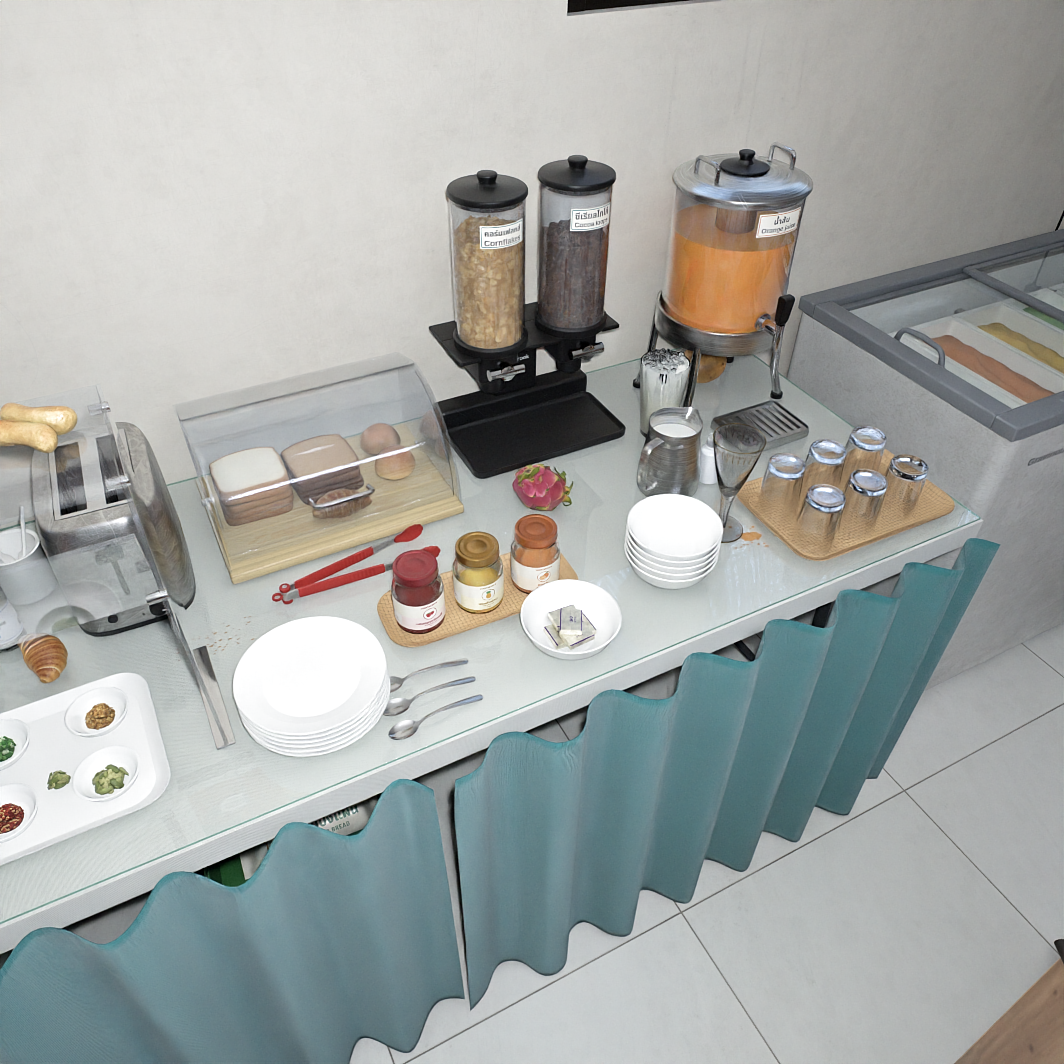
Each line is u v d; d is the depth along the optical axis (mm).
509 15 1288
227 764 1067
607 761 1287
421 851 1188
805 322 1870
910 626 1451
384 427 1495
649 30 1404
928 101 1777
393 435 1495
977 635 1996
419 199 1396
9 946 938
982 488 1593
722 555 1363
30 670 1175
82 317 1265
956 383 1596
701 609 1274
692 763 1394
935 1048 1519
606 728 1233
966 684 2131
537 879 1355
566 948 1546
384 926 1170
